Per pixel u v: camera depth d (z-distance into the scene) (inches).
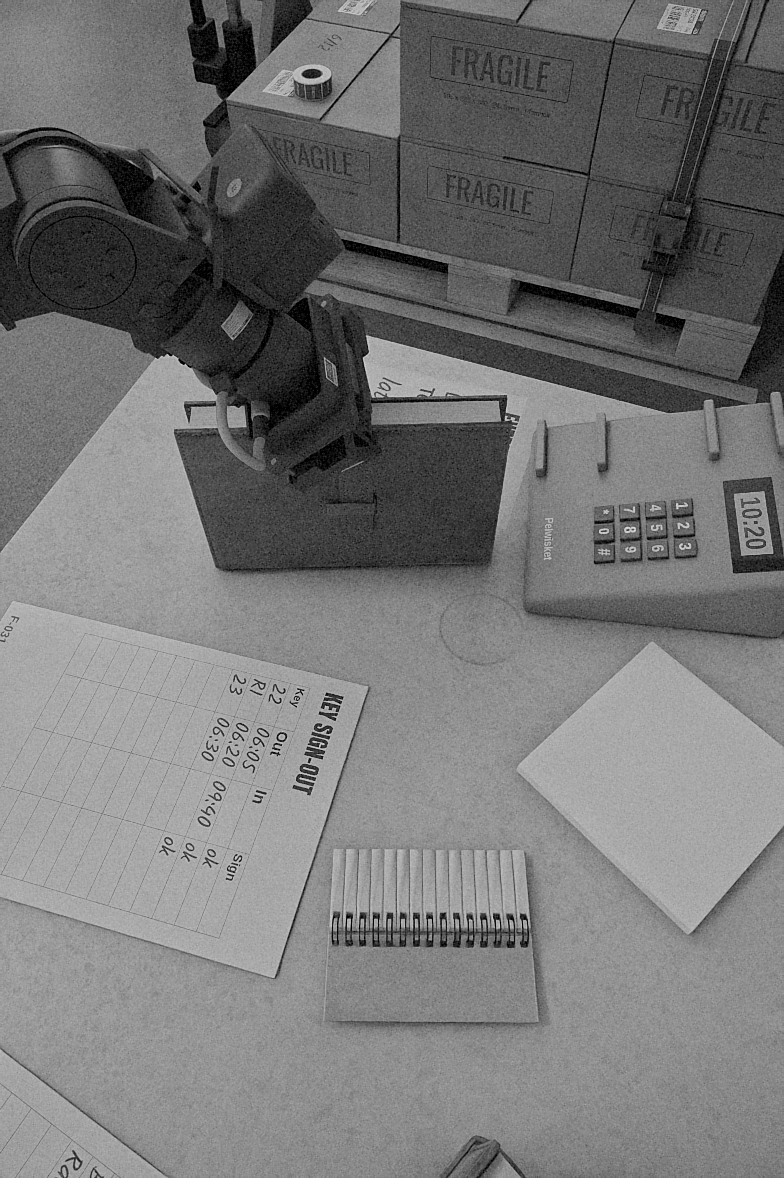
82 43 108.54
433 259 75.90
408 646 26.55
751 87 56.54
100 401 73.06
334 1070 20.18
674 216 64.98
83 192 15.37
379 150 69.74
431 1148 19.32
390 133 68.76
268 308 18.99
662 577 25.70
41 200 15.17
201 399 32.56
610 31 58.18
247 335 18.92
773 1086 19.98
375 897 21.94
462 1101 19.83
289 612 27.25
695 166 61.32
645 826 22.97
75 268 15.89
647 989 21.14
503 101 63.17
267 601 27.48
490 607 27.34
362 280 80.72
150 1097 19.88
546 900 22.32
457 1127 19.54
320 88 70.49
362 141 69.68
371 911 21.72
